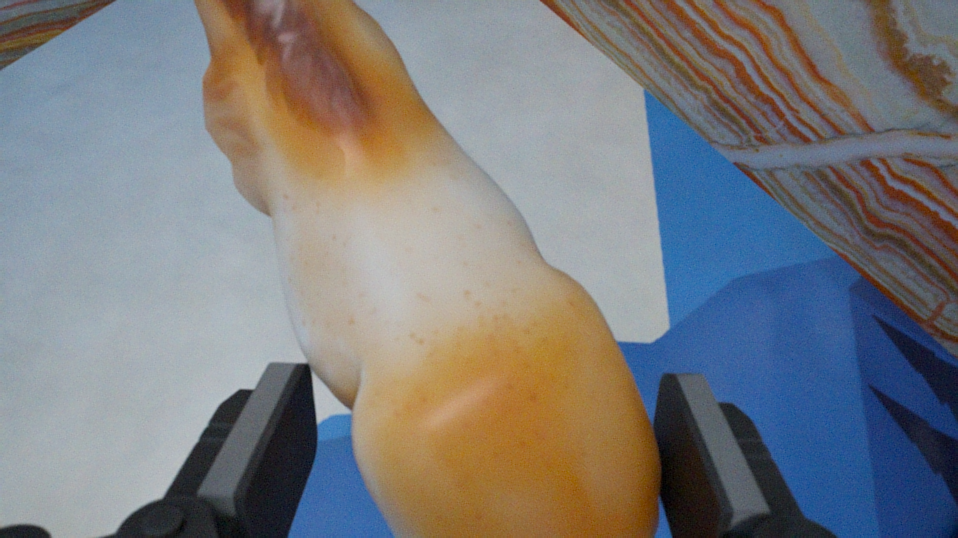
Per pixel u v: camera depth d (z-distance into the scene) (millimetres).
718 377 460
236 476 97
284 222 126
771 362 464
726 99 483
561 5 560
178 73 547
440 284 109
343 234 116
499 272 111
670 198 510
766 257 493
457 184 120
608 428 108
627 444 111
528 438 102
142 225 496
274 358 461
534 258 117
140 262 485
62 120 529
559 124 533
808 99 426
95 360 458
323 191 117
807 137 447
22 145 520
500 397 102
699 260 492
